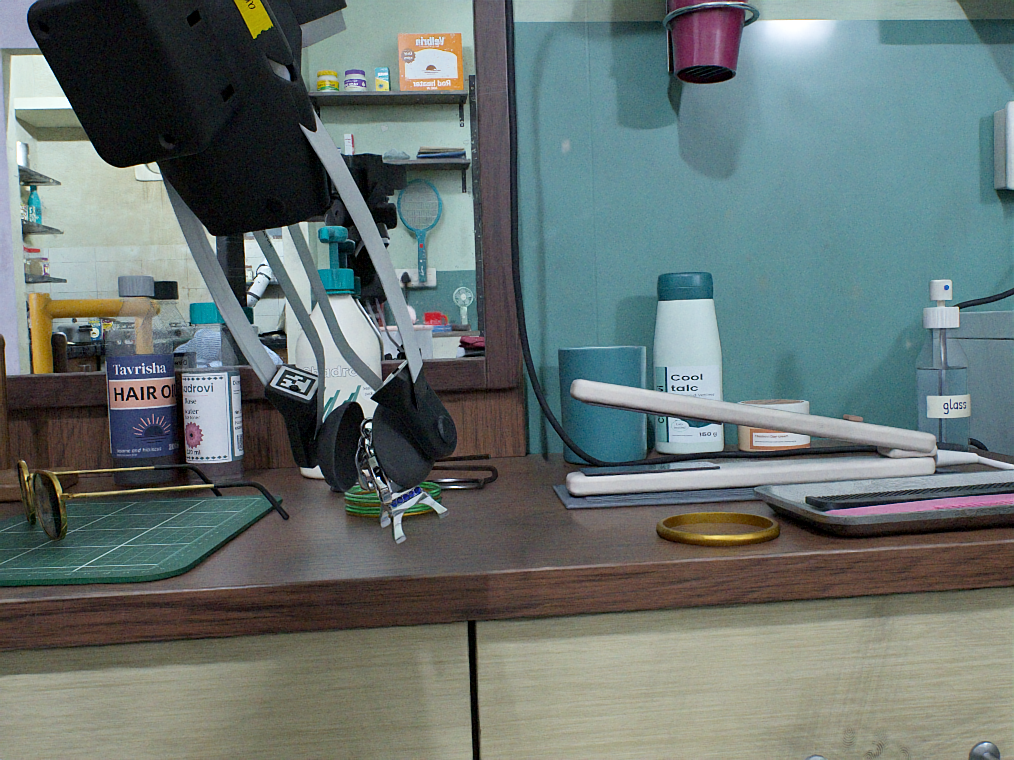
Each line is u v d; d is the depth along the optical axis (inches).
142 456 32.23
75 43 11.42
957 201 39.09
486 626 20.21
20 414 34.71
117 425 32.26
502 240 35.54
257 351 16.42
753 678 20.82
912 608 21.10
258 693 19.81
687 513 23.40
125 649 19.52
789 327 38.65
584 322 37.84
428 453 16.37
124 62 11.45
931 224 39.03
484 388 35.75
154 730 19.64
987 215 39.24
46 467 34.87
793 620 20.85
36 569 20.47
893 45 38.54
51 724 19.44
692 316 34.98
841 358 38.91
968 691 21.31
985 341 35.08
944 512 21.09
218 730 19.77
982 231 39.25
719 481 26.86
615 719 20.56
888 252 38.91
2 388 31.47
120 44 11.32
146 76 11.51
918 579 20.46
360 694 20.02
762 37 38.02
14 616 18.71
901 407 39.25
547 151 37.40
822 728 21.02
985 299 36.97
